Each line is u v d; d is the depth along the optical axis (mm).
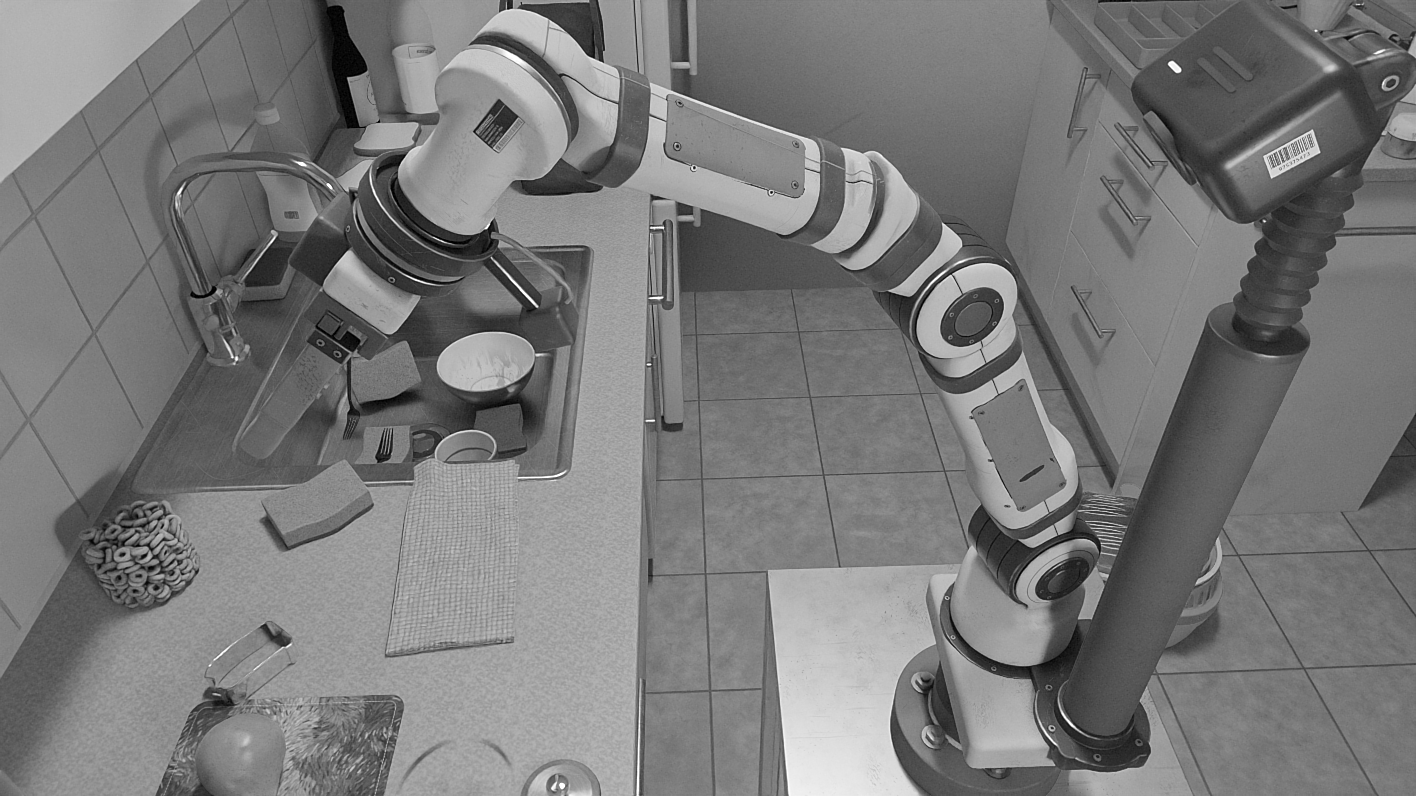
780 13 2499
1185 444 578
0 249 958
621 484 1124
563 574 1023
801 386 2678
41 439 1010
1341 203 473
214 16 1414
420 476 1118
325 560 1041
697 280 3010
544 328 505
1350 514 2293
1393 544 2221
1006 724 789
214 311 1251
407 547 1047
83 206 1093
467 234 466
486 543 1049
